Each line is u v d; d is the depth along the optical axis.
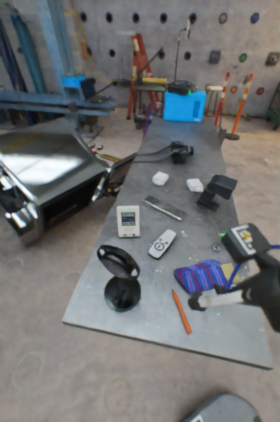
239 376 0.994
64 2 2.510
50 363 1.019
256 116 3.867
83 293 0.583
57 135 1.262
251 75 2.654
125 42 3.626
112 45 3.695
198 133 1.515
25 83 3.295
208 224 0.801
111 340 1.099
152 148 1.306
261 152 2.876
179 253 0.695
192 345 0.489
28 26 2.757
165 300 0.572
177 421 0.877
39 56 2.979
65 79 2.530
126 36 3.565
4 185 1.117
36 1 2.255
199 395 0.939
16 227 1.160
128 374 0.991
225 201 0.911
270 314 0.232
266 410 0.909
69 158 1.236
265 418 0.891
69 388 0.950
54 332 1.123
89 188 1.648
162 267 0.653
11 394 0.934
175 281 0.616
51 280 1.357
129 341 1.097
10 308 1.216
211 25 3.252
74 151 1.271
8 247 1.555
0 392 0.939
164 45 3.543
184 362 1.031
